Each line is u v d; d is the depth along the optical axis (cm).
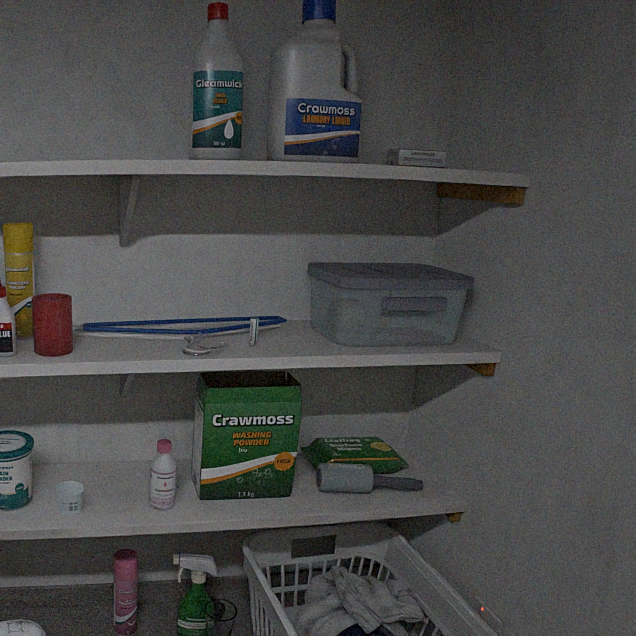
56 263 115.8
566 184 81.5
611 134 71.6
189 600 127.4
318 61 90.3
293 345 103.7
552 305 86.7
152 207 113.2
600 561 76.8
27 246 104.5
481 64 97.7
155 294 119.0
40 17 100.7
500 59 92.5
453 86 106.9
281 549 129.7
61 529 105.8
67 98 105.7
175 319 115.3
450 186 108.9
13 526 106.6
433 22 103.3
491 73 95.4
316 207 114.7
